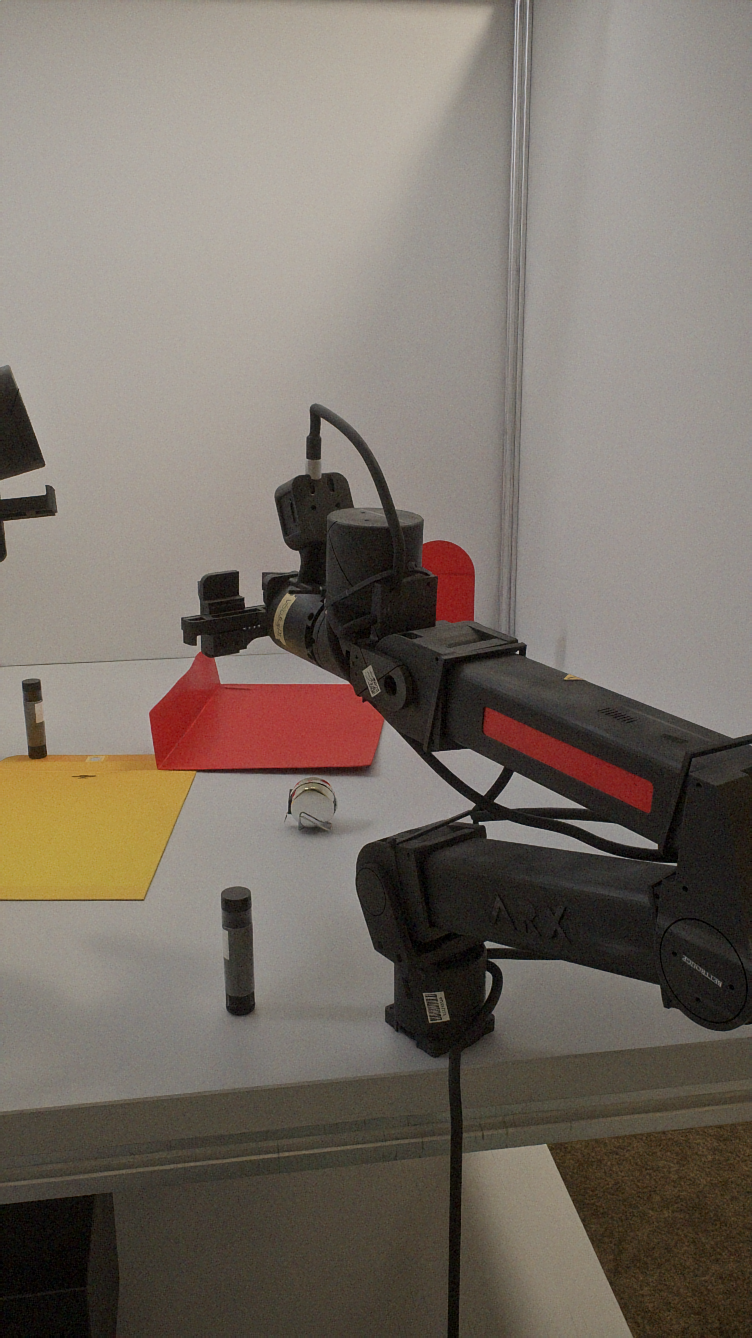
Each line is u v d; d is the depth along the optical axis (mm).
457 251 1576
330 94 1498
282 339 1572
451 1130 697
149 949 874
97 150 1475
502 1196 1543
